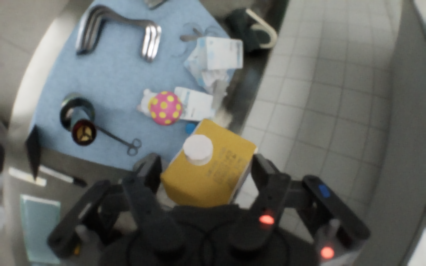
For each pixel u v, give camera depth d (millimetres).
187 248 52
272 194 75
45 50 211
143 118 437
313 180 91
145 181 104
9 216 174
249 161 136
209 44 400
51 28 203
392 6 350
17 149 203
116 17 282
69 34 240
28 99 210
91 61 298
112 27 305
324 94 494
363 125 395
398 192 176
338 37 504
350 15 484
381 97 373
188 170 126
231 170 130
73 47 257
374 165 346
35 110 228
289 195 95
